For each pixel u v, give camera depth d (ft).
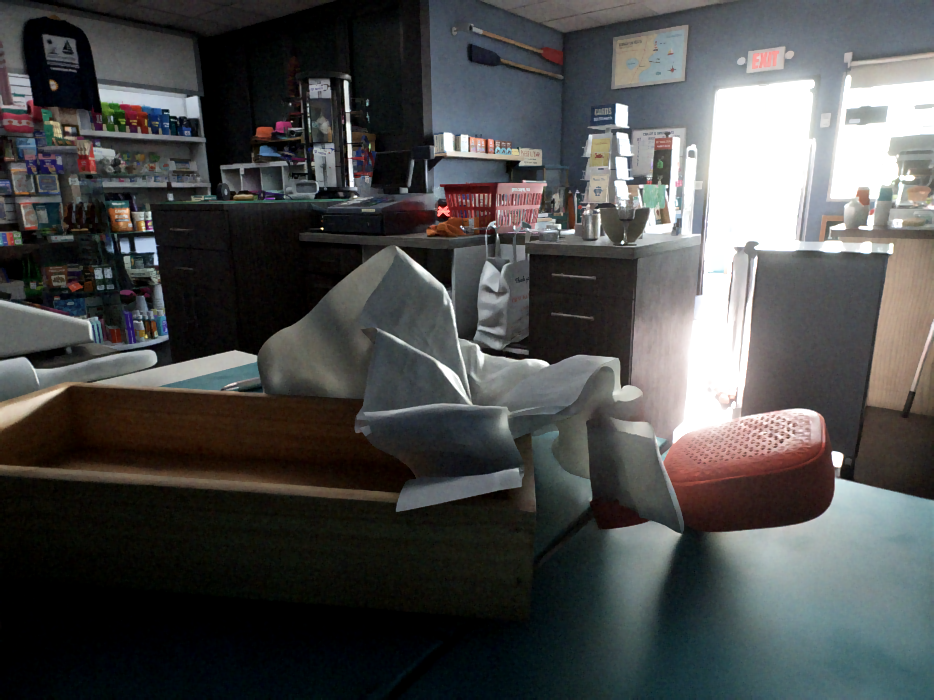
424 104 17.449
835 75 17.981
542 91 22.149
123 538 0.837
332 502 0.803
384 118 18.588
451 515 0.794
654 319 7.379
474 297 8.748
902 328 9.948
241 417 1.284
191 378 2.090
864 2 17.230
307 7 19.253
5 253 19.106
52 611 0.918
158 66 21.014
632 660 0.807
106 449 1.319
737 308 8.845
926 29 16.550
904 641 0.833
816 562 1.012
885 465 8.203
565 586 0.961
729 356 8.798
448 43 17.883
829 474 0.989
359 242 9.163
